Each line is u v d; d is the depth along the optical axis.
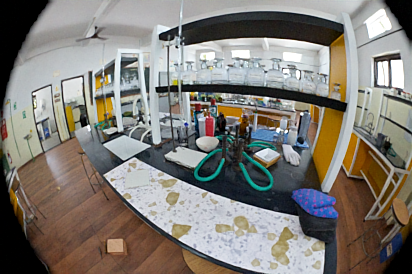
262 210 0.389
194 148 0.808
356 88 0.275
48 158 1.511
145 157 0.690
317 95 0.371
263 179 0.544
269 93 0.456
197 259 0.335
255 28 0.474
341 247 0.553
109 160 0.626
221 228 0.333
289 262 0.203
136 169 0.576
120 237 0.789
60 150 1.996
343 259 0.419
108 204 1.110
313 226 0.256
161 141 0.892
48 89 2.375
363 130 1.408
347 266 0.318
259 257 0.237
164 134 0.977
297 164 0.624
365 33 0.883
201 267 0.306
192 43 0.753
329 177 0.405
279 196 0.444
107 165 0.579
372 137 1.023
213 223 0.350
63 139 2.430
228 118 1.232
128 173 0.530
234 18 0.411
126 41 3.735
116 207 1.107
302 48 5.119
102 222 0.862
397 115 0.601
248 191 0.482
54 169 1.284
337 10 1.150
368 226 0.553
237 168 0.606
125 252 0.643
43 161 1.322
